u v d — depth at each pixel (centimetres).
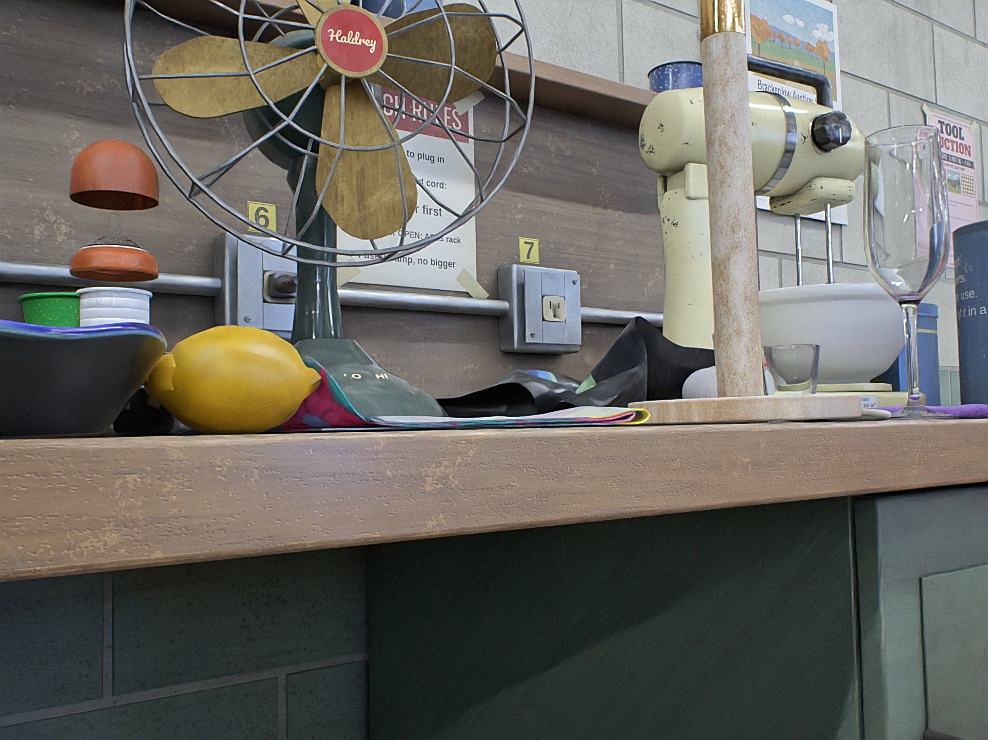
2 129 79.2
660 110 92.9
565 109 116.5
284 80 66.0
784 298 95.0
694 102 92.0
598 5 152.8
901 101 206.9
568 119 117.7
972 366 94.9
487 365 107.9
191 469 32.8
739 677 71.5
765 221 175.4
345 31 64.1
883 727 62.2
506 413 74.1
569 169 117.3
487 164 109.7
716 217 62.3
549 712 89.6
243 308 86.3
